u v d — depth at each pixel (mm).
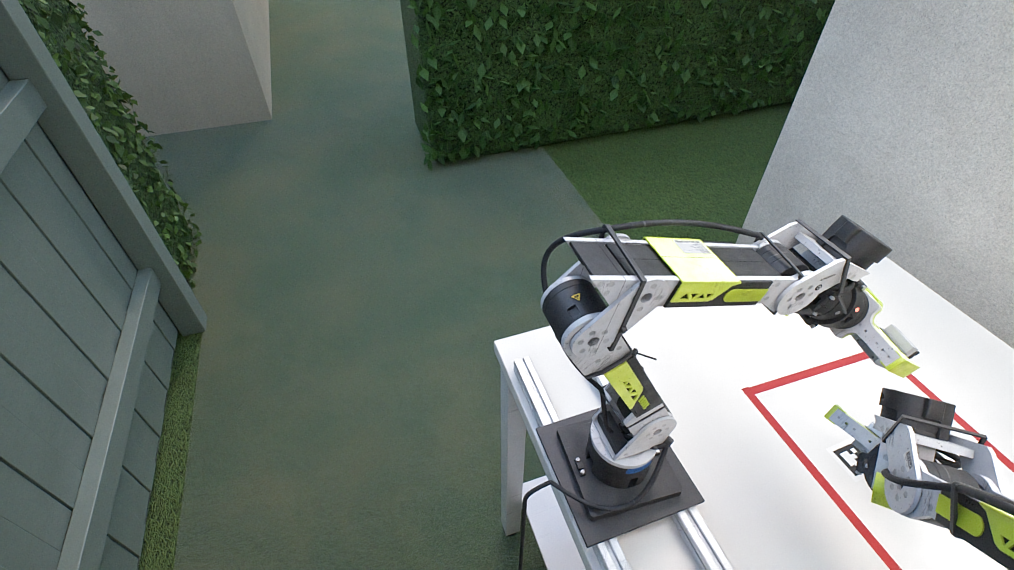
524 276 2413
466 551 1534
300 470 1717
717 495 774
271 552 1532
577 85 3034
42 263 1361
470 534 1570
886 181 1242
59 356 1342
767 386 917
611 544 695
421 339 2130
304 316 2223
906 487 483
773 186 1577
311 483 1684
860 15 1215
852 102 1280
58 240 1447
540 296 2316
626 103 3272
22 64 1387
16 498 1099
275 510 1621
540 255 2524
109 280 1676
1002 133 1008
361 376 1994
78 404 1366
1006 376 936
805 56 3506
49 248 1406
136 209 1772
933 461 524
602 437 707
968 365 954
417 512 1617
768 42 3328
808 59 3532
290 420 1853
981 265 1092
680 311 1050
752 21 3147
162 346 1945
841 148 1335
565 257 2513
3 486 1073
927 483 438
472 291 2338
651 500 718
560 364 951
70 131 1524
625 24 2918
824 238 549
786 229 572
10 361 1165
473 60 2751
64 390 1324
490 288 2353
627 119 3357
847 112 1298
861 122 1269
